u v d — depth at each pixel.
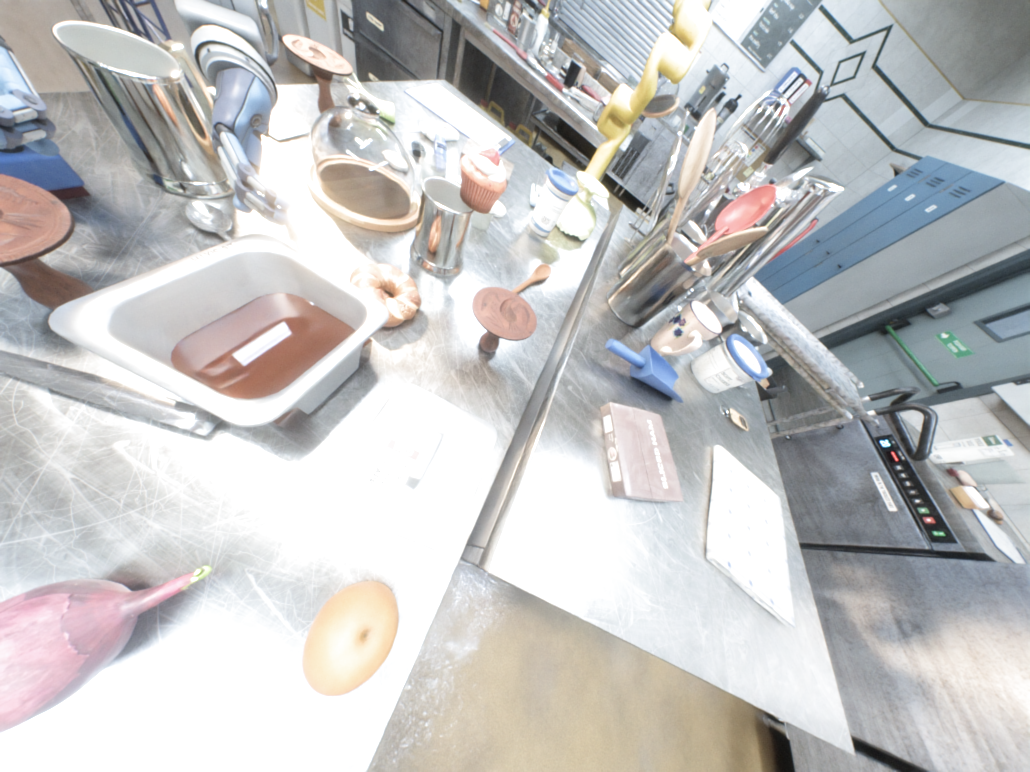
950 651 0.923
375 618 0.205
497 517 0.321
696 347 0.486
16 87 0.199
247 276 0.267
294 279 0.290
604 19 3.207
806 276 2.598
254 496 0.250
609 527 0.339
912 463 1.220
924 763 0.863
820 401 2.486
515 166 0.844
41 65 0.922
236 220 0.366
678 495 0.383
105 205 0.307
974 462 1.557
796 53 2.929
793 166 3.530
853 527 1.269
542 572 0.281
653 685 1.107
